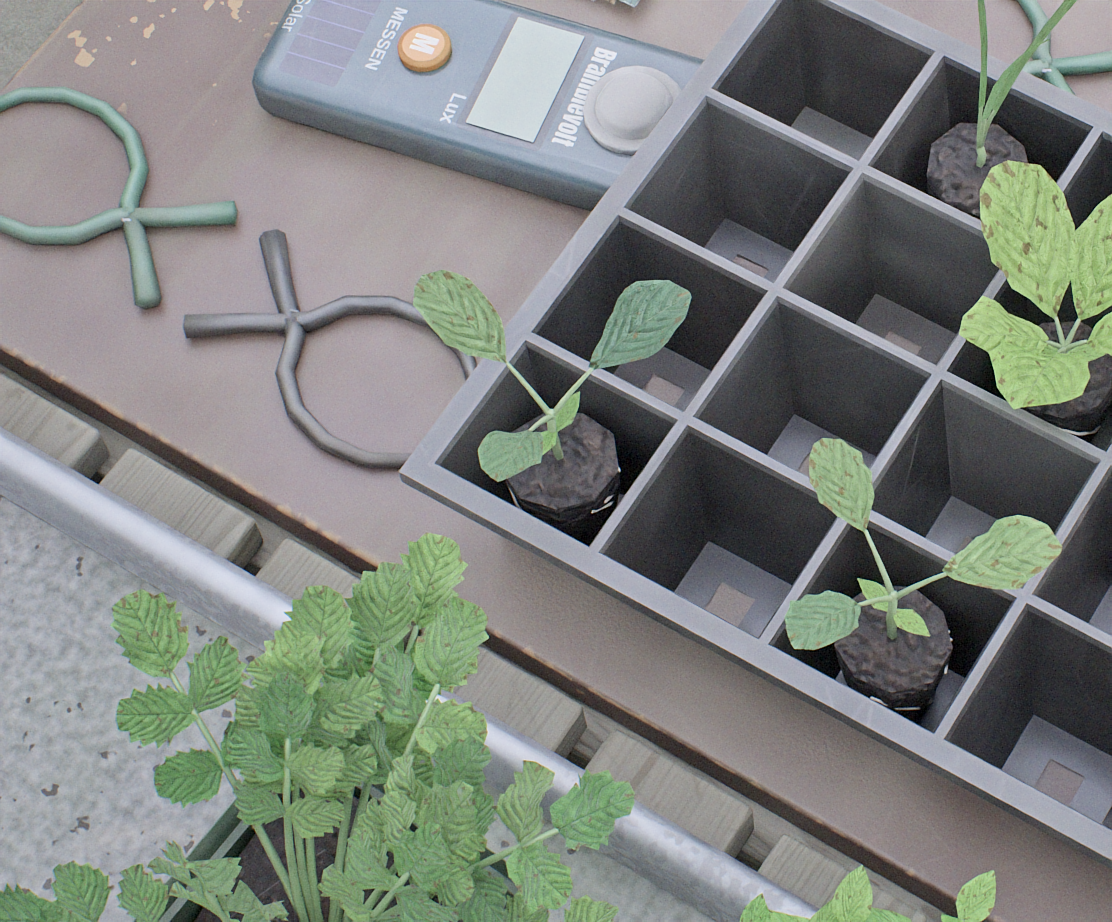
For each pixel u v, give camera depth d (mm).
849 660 867
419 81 992
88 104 1008
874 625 871
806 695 851
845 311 963
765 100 989
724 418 912
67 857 872
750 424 930
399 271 983
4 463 913
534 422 906
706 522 926
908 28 967
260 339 969
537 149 979
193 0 1037
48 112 1013
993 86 887
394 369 964
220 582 892
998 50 1029
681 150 950
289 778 730
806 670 853
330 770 727
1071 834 829
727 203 987
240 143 1007
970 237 932
